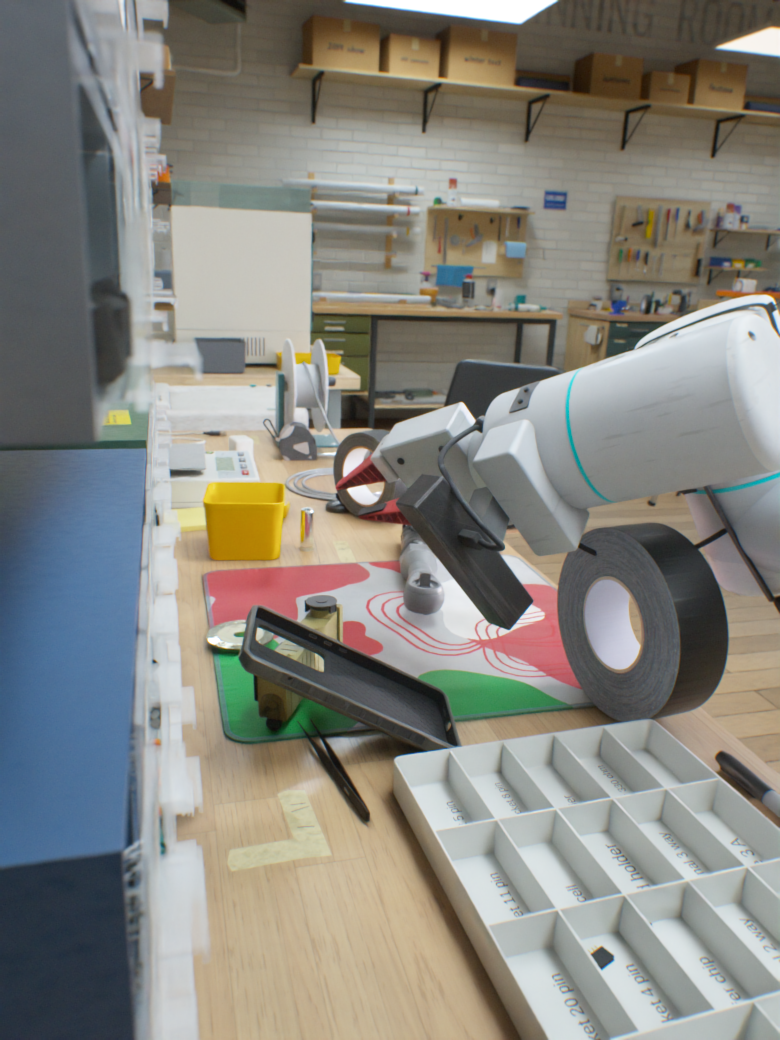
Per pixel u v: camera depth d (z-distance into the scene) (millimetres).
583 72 6072
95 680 221
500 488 568
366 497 1129
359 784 553
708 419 485
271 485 1006
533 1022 361
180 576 890
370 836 504
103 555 310
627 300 6722
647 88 6113
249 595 843
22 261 128
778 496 570
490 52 5726
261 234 2410
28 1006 165
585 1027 382
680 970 389
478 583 563
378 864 481
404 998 395
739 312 559
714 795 536
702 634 572
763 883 444
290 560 951
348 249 6198
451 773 550
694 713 661
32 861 156
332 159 5978
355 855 487
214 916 438
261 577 891
